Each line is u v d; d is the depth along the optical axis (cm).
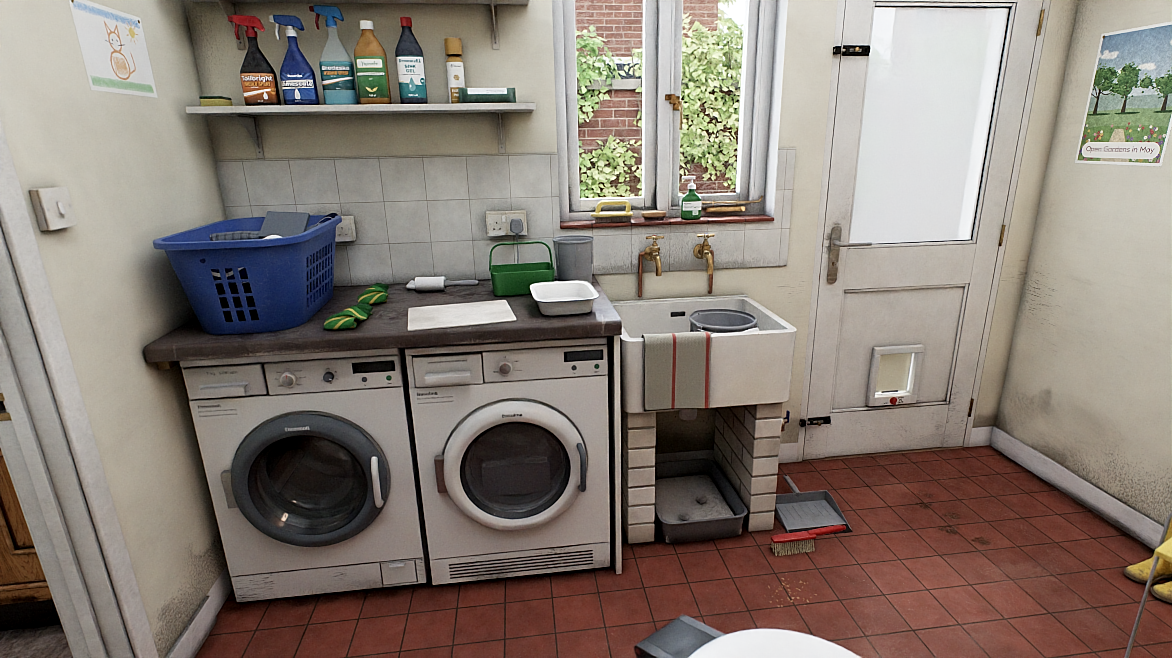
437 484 190.0
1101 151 229.4
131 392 159.1
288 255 168.9
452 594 202.3
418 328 174.4
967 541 223.7
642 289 245.9
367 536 197.1
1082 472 245.0
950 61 237.2
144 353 165.6
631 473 216.8
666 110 236.3
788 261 250.6
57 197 134.3
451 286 225.6
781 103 231.4
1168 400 210.6
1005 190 254.2
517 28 211.9
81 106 146.6
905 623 186.9
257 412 180.2
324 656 178.8
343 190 219.3
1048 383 258.5
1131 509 224.4
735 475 241.7
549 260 236.8
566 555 207.8
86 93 148.6
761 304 254.7
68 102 142.4
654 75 234.9
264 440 178.1
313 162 215.3
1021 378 272.4
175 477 176.7
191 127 196.7
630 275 243.5
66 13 143.4
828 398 272.5
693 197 237.8
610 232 236.7
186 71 195.6
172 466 175.5
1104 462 235.3
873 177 246.9
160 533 168.1
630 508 221.1
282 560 195.6
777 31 230.7
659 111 236.1
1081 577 204.7
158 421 170.1
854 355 269.4
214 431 180.2
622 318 242.6
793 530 230.7
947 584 202.7
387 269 229.6
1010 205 256.6
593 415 193.4
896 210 252.5
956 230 258.7
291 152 213.9
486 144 221.7
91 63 151.0
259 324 173.1
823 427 276.7
